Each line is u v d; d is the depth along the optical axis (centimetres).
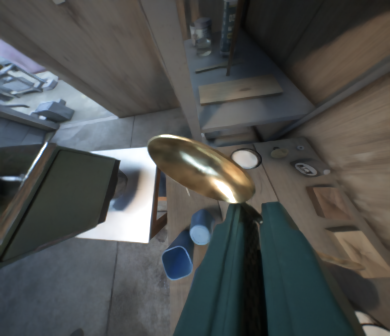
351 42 23.3
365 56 21.9
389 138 21.2
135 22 73.6
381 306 21.5
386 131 21.4
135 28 76.5
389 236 23.9
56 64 94.2
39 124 174.4
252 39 52.7
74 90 245.8
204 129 35.7
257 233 6.9
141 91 128.8
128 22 73.4
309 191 30.7
